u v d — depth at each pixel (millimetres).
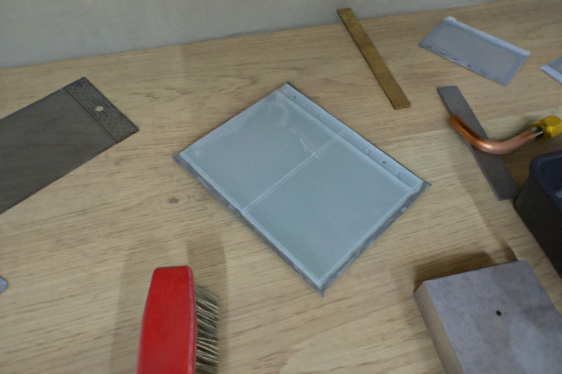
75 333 308
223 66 488
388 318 322
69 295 324
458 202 387
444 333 291
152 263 342
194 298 270
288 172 388
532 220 358
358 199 373
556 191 388
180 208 373
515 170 411
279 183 380
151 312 259
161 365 241
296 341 309
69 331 308
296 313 321
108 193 380
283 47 513
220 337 309
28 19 466
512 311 298
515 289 307
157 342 249
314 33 531
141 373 239
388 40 528
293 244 344
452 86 474
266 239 358
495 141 433
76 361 296
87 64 483
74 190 381
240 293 329
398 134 434
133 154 407
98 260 342
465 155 420
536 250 360
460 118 427
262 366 298
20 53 496
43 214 365
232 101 455
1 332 306
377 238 362
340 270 343
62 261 340
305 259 337
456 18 561
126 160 403
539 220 348
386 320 321
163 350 246
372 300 329
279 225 355
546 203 333
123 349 302
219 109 447
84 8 472
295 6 543
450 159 417
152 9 495
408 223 372
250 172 386
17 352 299
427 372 300
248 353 303
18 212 366
